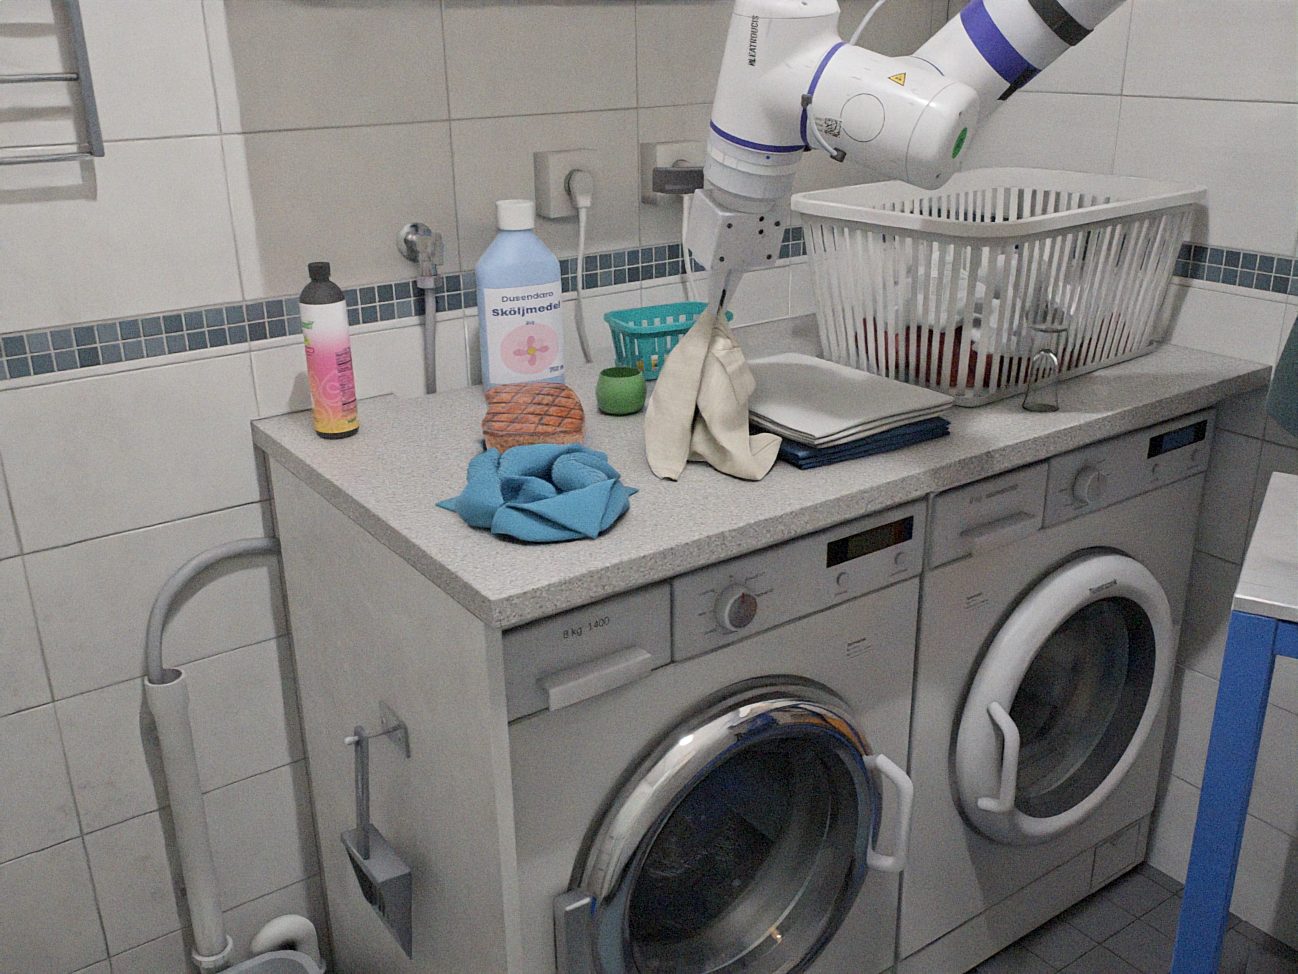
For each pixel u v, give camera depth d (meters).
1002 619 1.669
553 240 1.762
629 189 1.811
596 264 1.815
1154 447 1.741
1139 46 1.808
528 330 1.617
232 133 1.469
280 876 1.801
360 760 1.349
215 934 1.697
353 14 1.510
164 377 1.502
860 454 1.407
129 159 1.411
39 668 1.516
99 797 1.607
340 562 1.403
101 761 1.595
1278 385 1.619
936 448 1.436
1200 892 1.252
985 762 1.649
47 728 1.542
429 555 1.178
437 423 1.555
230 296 1.521
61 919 1.625
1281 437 1.761
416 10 1.554
